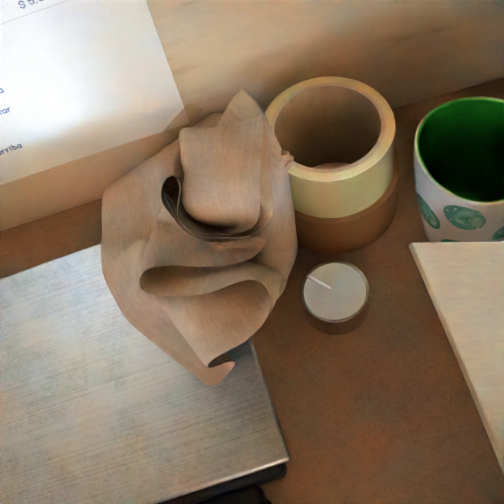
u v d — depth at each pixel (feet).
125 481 1.459
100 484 1.464
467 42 1.809
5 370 1.635
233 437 1.469
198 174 1.467
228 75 1.709
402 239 1.752
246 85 1.756
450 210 1.462
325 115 1.725
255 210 1.425
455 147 1.661
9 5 1.356
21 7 1.368
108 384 1.575
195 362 1.561
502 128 1.572
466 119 1.582
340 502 1.468
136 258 1.616
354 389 1.586
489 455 1.461
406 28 1.712
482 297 1.033
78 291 1.708
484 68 1.919
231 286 1.448
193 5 1.495
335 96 1.657
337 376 1.608
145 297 1.604
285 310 1.711
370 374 1.597
